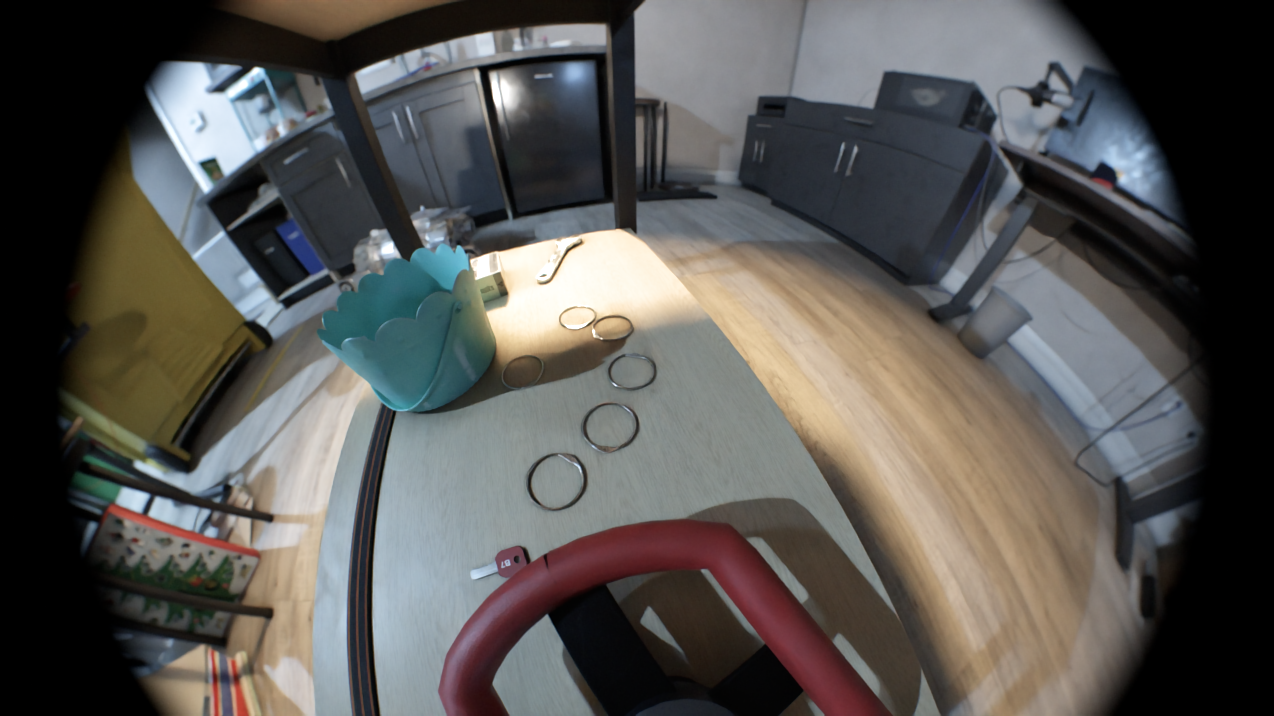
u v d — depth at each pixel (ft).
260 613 0.552
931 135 1.667
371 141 0.830
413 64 2.336
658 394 0.892
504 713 0.258
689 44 3.434
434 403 0.830
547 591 0.370
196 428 1.306
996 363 2.049
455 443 0.772
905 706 0.257
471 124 2.835
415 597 0.475
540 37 2.794
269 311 3.590
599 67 3.224
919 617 0.784
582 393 0.897
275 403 1.725
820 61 3.278
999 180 1.593
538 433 0.802
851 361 1.986
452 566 0.542
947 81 1.110
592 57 2.671
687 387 0.909
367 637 0.375
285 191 1.987
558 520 0.641
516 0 0.561
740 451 0.758
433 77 2.034
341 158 2.220
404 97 2.087
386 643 0.382
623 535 0.438
